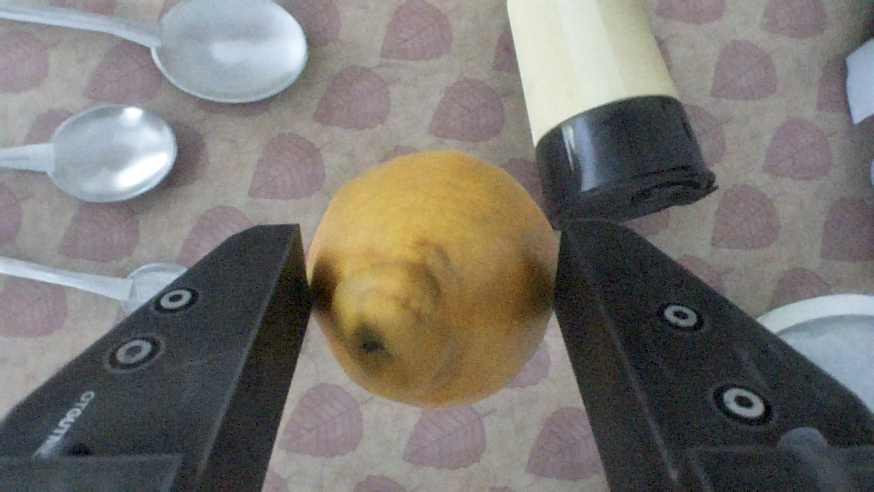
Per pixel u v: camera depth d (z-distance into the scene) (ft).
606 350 0.331
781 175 1.118
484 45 1.128
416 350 0.370
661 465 0.252
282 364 0.382
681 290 0.357
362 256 0.412
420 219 0.417
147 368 0.303
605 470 0.335
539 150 0.951
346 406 1.026
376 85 1.108
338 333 0.442
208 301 0.354
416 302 0.375
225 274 0.380
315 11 1.123
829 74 1.151
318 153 1.085
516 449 1.028
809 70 1.150
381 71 1.113
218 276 0.378
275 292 0.368
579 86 0.882
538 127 0.952
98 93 1.082
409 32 1.126
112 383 0.294
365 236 0.422
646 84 0.866
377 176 0.466
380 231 0.417
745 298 1.082
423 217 0.418
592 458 1.030
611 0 0.903
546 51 0.926
